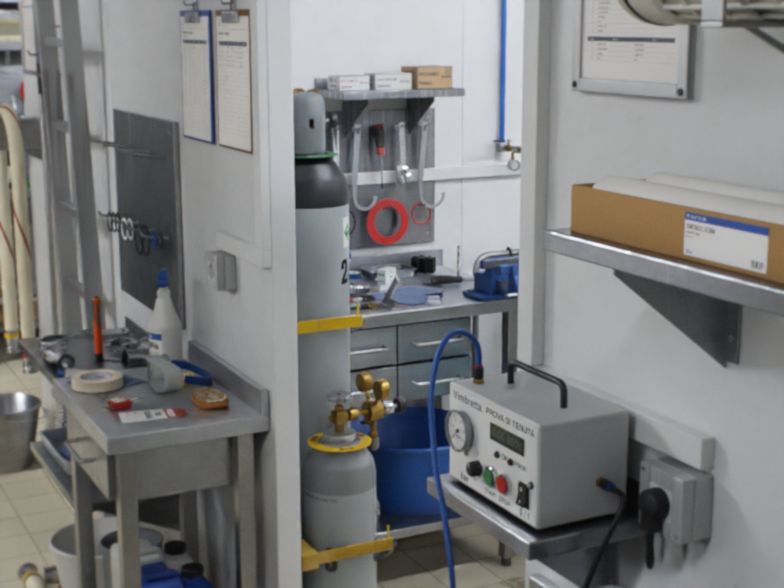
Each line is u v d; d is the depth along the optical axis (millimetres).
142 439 2840
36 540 4402
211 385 3191
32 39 4843
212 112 3103
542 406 1690
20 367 6591
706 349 1530
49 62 4256
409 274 4276
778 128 1435
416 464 4023
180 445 2959
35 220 5159
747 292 1215
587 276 1790
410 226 4422
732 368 1541
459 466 1808
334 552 3083
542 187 1852
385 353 3809
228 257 3064
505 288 3891
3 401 5229
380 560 4232
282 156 2834
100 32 3989
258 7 2747
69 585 3706
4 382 6319
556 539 1630
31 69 4911
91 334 3868
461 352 3929
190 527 3448
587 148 1761
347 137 4253
